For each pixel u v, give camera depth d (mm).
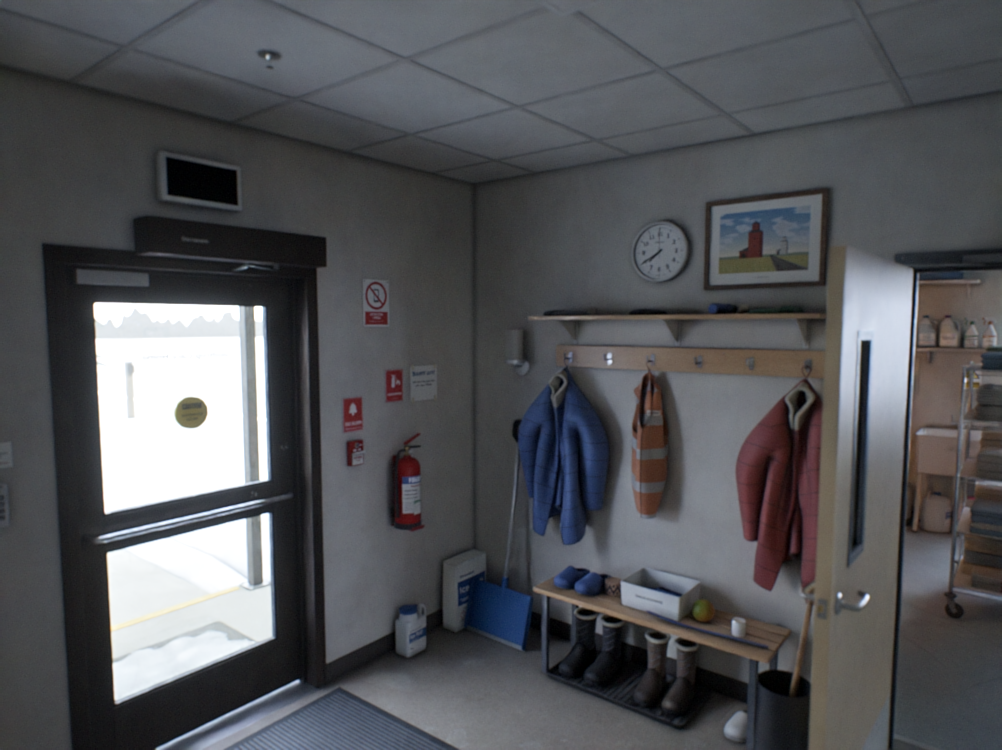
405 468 3561
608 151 3314
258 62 2187
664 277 3301
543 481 3706
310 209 3179
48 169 2333
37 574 2372
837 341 1878
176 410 2855
